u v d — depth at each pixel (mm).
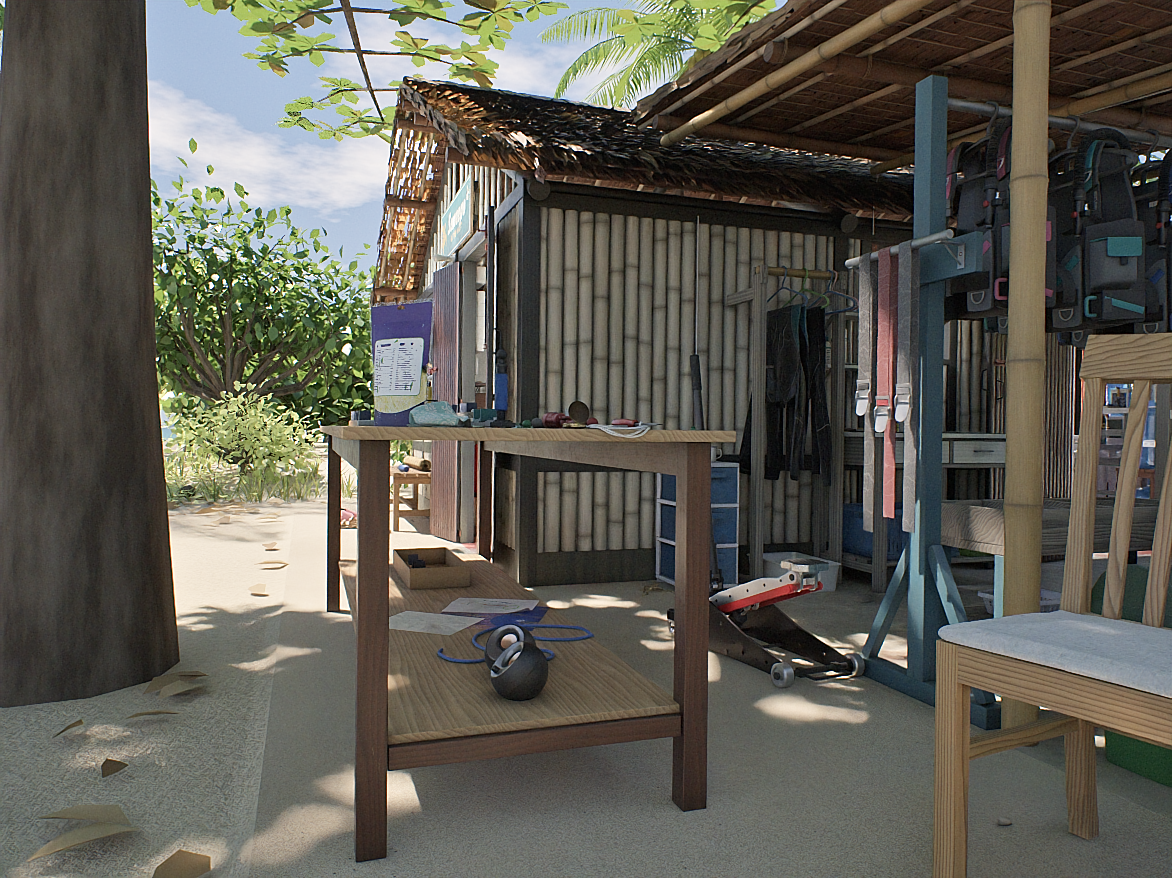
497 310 4673
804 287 4680
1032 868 1518
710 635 2966
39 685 2406
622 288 4311
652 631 3269
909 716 2324
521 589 2962
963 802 1436
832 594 4052
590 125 4879
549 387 4192
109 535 2526
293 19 7087
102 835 1586
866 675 2688
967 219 2680
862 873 1494
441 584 2972
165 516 2783
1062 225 2718
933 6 2904
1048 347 5113
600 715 1683
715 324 4486
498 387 1903
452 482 5712
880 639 2672
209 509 7415
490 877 1465
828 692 2530
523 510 4140
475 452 5881
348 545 5531
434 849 1560
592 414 4284
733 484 4083
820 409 4058
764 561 4250
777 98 3936
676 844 1590
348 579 3115
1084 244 2467
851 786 1860
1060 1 2817
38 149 2438
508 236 4437
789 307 4144
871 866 1518
